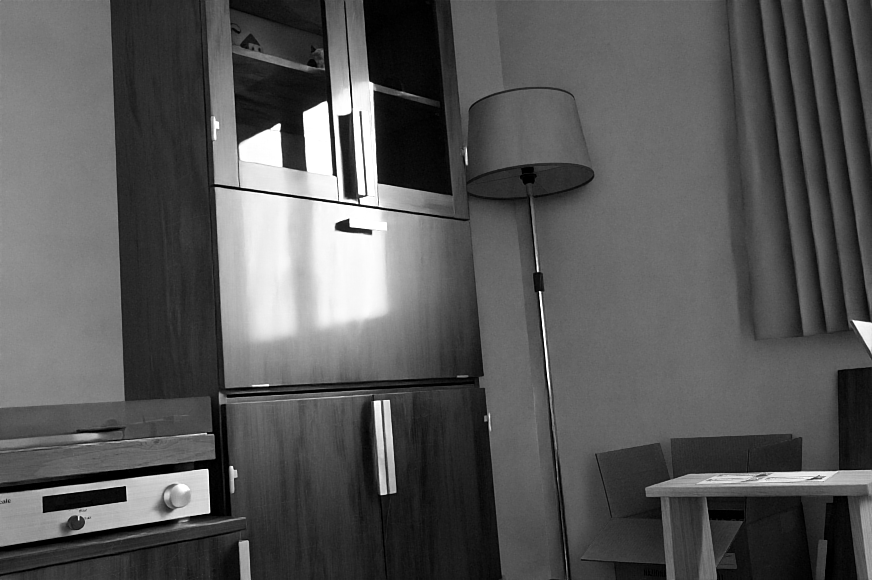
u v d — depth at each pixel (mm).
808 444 2334
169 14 1861
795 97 2189
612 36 2813
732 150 2513
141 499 1507
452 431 2083
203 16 1766
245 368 1703
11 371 1797
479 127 2633
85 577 1369
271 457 1714
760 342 2435
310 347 1822
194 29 1785
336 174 1947
